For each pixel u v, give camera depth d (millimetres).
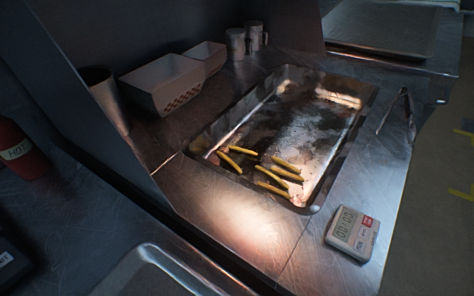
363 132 542
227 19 875
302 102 744
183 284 330
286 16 828
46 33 258
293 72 804
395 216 391
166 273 341
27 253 352
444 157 1663
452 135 1818
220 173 470
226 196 433
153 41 656
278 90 801
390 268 1166
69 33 488
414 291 1092
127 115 557
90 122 371
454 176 1544
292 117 692
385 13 1042
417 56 730
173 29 695
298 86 811
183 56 660
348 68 763
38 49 303
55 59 290
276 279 331
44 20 448
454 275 1133
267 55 860
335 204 412
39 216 420
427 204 1407
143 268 348
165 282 333
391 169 462
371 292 315
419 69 722
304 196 498
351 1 1205
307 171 545
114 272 324
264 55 861
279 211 407
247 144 618
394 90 660
